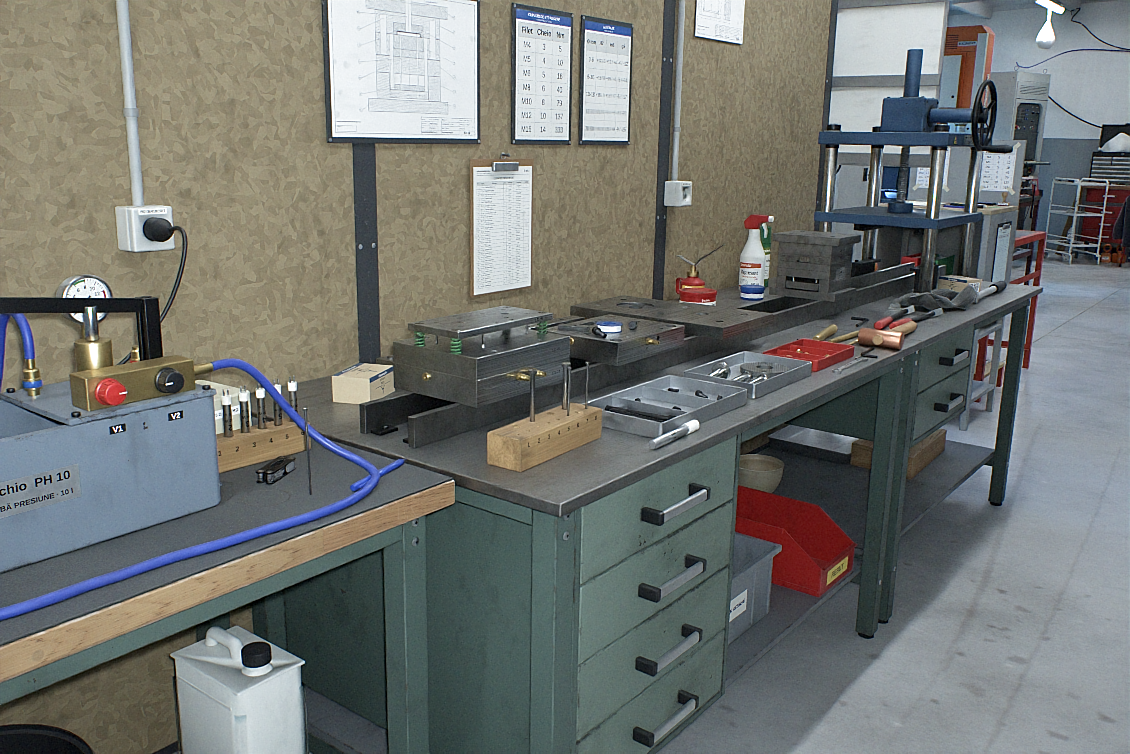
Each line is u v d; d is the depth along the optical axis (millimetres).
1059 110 11844
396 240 2117
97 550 1146
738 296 3088
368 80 1981
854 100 3706
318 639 1852
